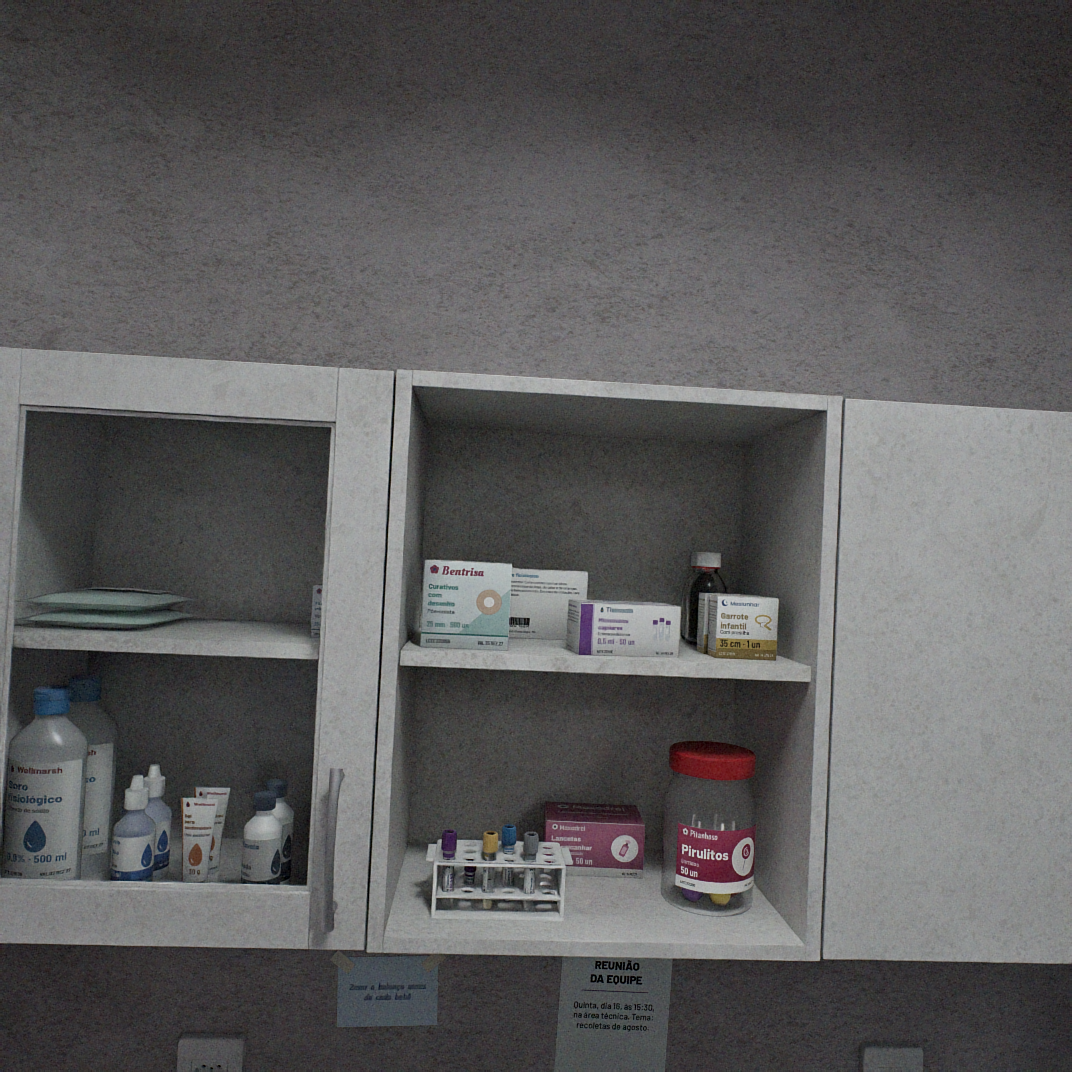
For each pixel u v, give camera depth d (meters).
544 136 1.149
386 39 1.138
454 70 1.143
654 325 1.153
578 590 1.040
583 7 1.156
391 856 0.885
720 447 1.148
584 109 1.153
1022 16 1.195
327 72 1.133
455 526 1.123
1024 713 0.885
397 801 0.925
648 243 1.155
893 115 1.180
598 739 1.130
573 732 1.128
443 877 0.900
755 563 1.085
